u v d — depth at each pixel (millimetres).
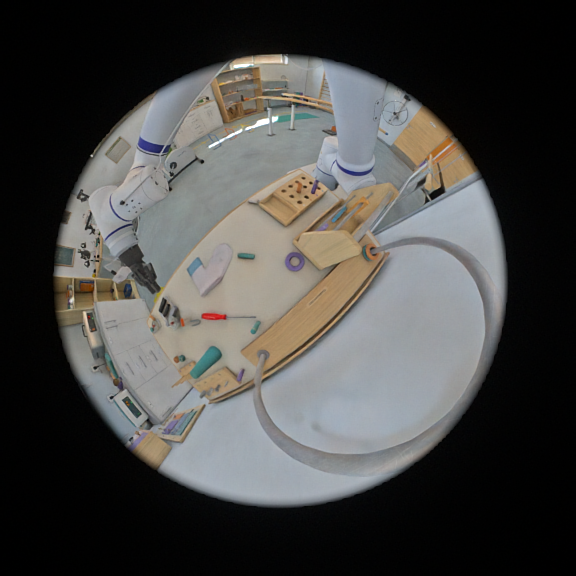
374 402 96
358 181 299
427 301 140
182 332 402
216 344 401
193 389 854
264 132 1290
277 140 1270
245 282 411
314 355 349
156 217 1211
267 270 412
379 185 211
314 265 413
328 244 235
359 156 191
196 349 399
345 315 407
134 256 166
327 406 152
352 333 301
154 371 650
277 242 416
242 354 377
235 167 1235
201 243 417
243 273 412
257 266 413
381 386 112
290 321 382
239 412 262
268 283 411
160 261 1180
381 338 201
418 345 107
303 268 413
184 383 875
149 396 382
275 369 376
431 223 220
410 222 396
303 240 320
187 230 1195
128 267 157
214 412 308
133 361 488
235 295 409
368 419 75
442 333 73
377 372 143
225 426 203
